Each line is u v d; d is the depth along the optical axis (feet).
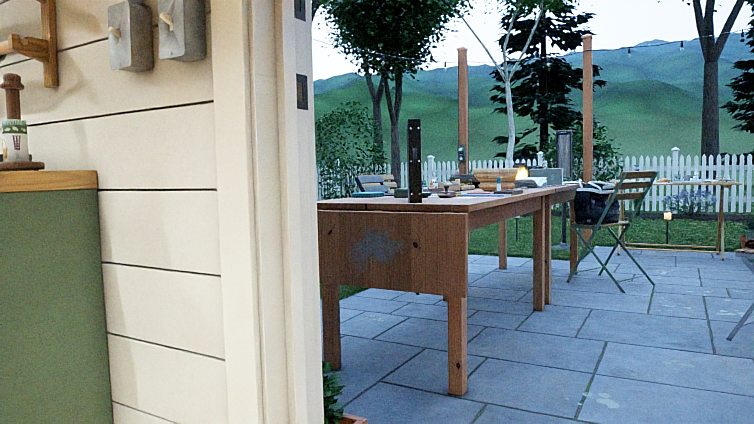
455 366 6.597
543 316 10.058
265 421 2.703
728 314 9.793
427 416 6.069
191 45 2.623
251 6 2.550
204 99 2.752
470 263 15.960
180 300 2.961
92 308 3.248
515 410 6.152
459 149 19.830
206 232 2.814
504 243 14.812
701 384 6.692
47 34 3.357
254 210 2.632
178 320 2.983
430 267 6.348
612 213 12.454
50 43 3.355
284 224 2.753
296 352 2.806
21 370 2.880
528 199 9.380
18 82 2.994
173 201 2.929
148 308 3.111
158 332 3.081
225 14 2.574
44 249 2.988
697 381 6.793
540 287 10.380
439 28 27.335
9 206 2.820
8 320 2.820
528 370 7.380
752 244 8.306
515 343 8.543
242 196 2.602
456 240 6.170
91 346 3.243
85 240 3.204
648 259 15.871
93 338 3.254
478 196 7.817
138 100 3.020
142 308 3.140
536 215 10.320
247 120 2.572
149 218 3.044
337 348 7.602
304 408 2.872
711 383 6.708
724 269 14.043
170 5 2.609
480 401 6.441
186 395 2.998
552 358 7.822
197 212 2.838
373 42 28.267
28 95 3.620
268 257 2.682
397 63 28.741
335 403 3.978
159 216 2.998
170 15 2.623
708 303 10.621
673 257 16.109
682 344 8.226
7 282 2.815
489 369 7.453
